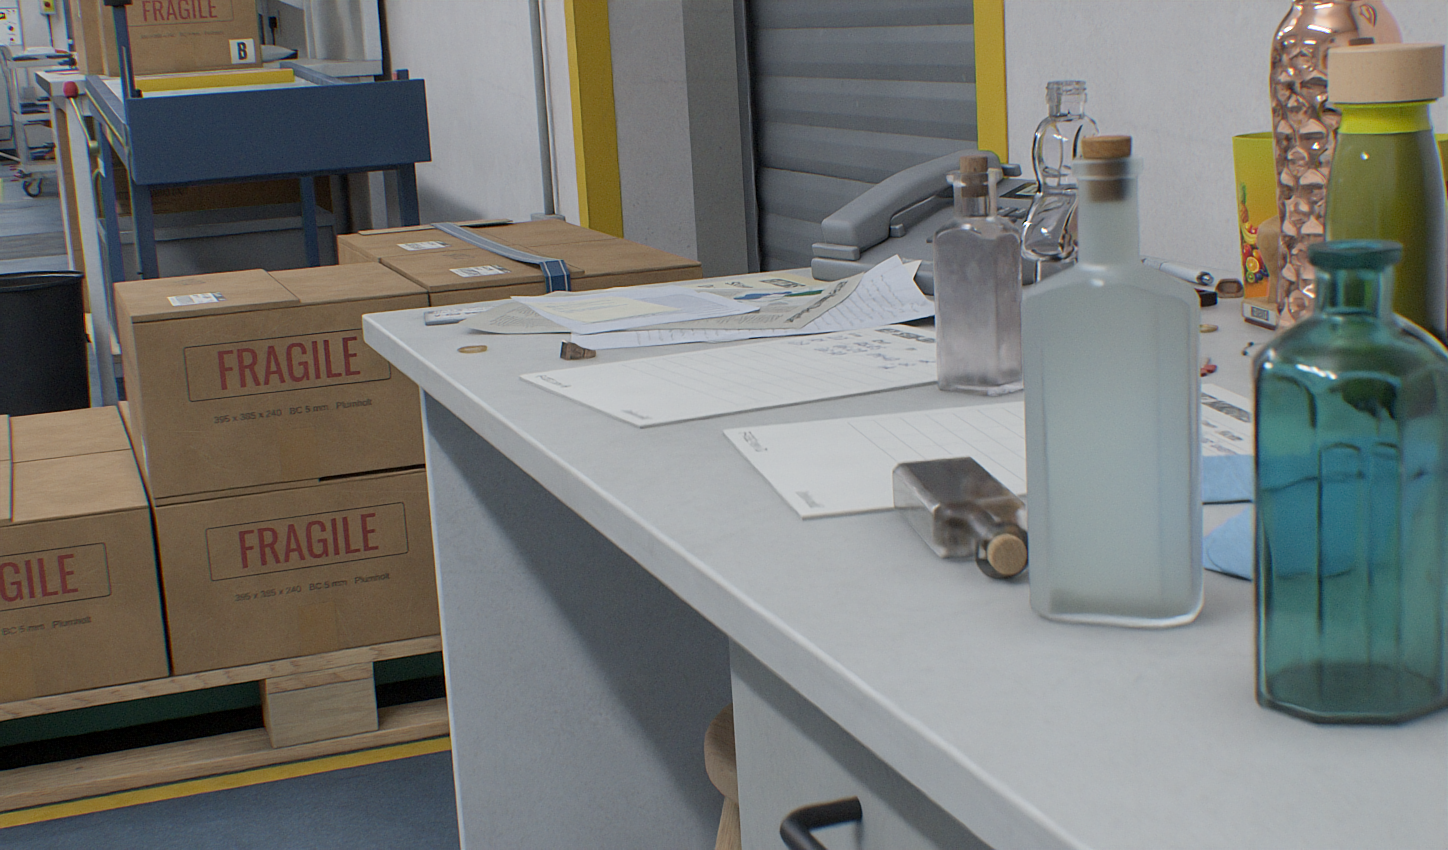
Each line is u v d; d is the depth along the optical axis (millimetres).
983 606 807
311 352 2675
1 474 2849
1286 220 1208
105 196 4956
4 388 4824
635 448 1135
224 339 2634
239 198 6158
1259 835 577
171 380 2620
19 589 2601
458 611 1765
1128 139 745
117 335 5353
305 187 5113
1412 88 1065
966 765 646
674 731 1855
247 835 2515
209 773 2724
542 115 3815
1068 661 735
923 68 3069
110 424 3203
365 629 2765
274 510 2694
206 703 2837
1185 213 1784
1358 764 624
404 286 2764
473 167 4543
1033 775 631
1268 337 1365
